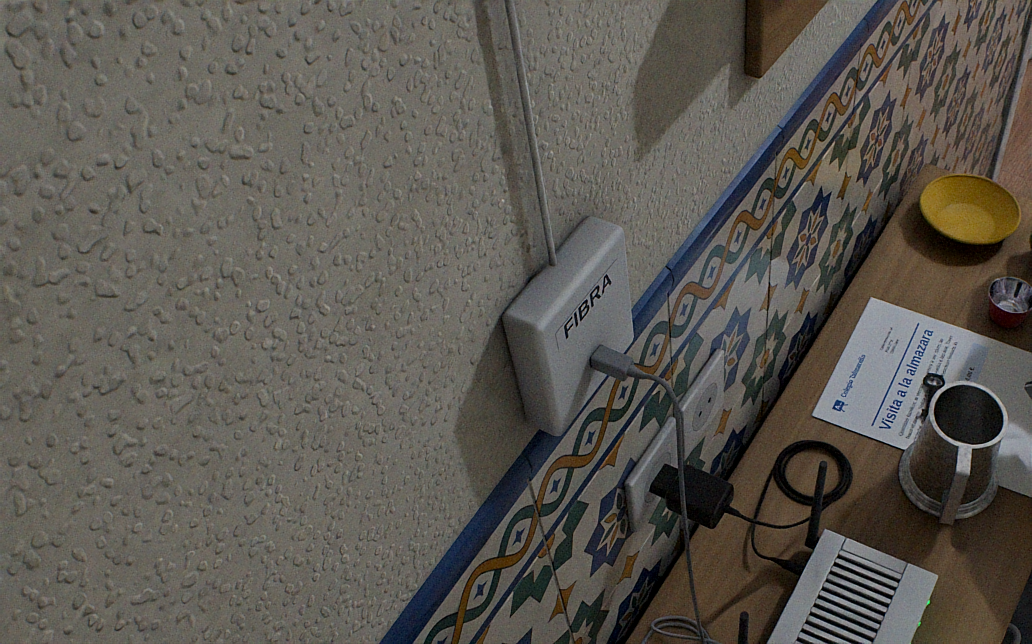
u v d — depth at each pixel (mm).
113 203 332
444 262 532
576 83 573
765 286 1059
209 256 383
